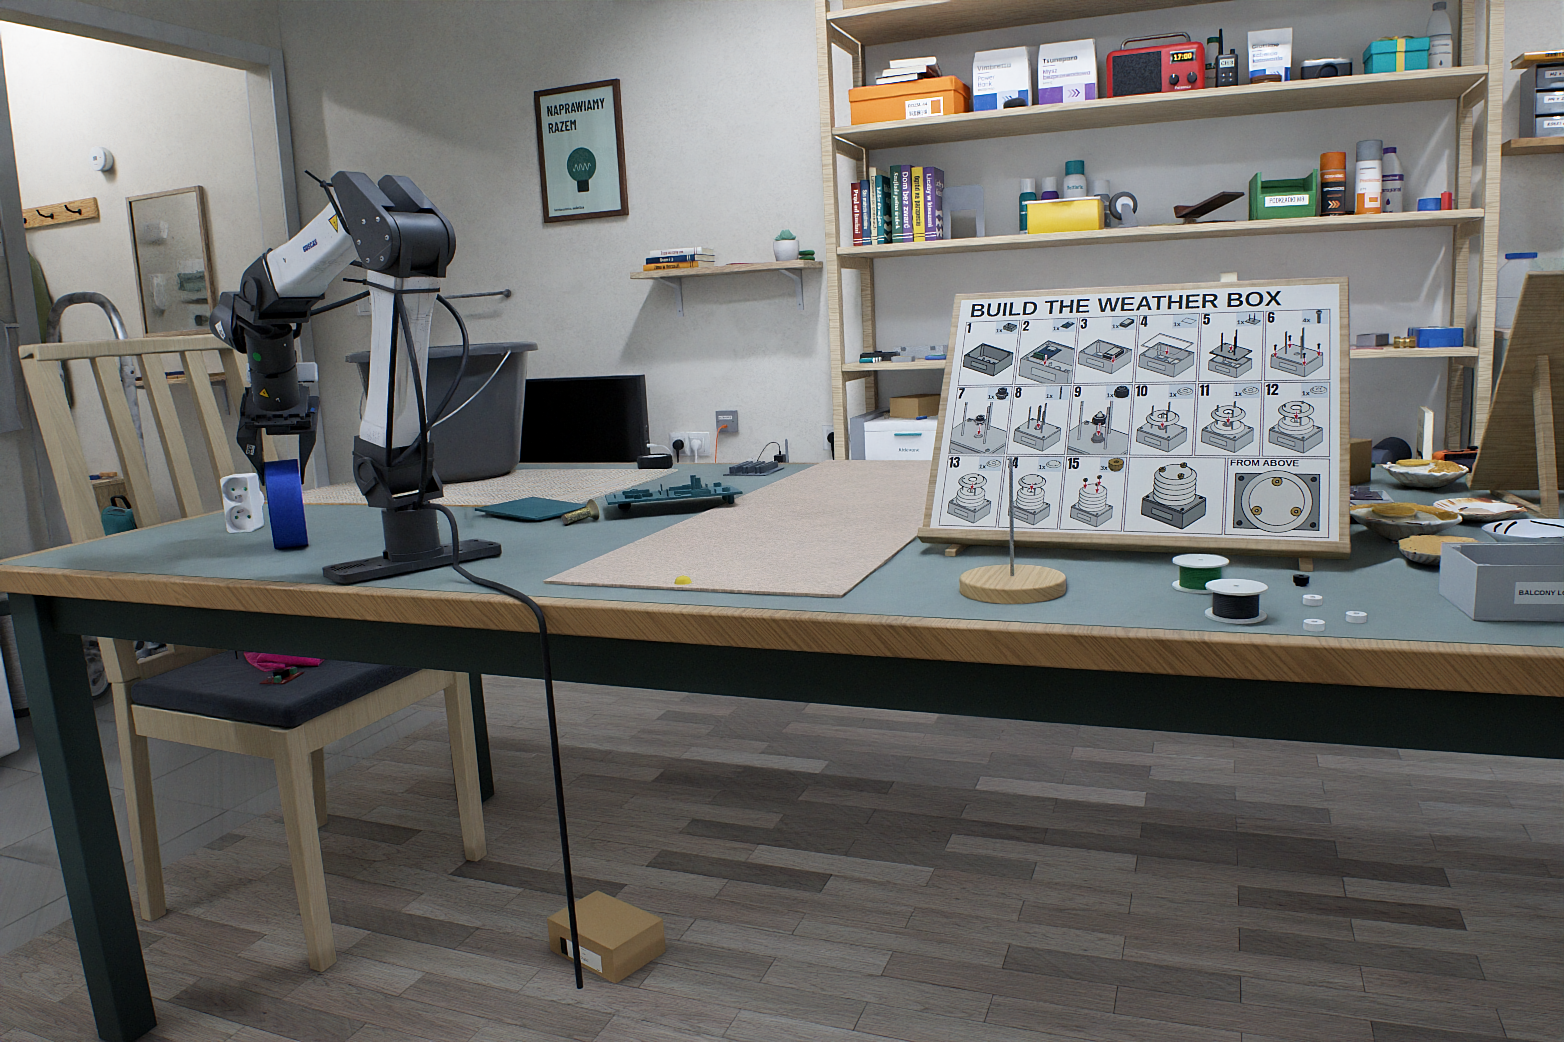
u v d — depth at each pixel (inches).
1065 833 82.81
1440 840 77.65
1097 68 125.10
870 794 91.60
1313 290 45.78
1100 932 69.29
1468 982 61.12
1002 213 132.13
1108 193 125.45
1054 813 86.23
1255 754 94.93
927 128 121.91
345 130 164.77
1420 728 33.87
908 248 122.42
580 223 153.21
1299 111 118.37
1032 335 50.10
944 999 63.36
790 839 84.35
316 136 166.96
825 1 120.54
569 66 149.32
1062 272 130.91
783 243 136.71
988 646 36.55
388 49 159.34
